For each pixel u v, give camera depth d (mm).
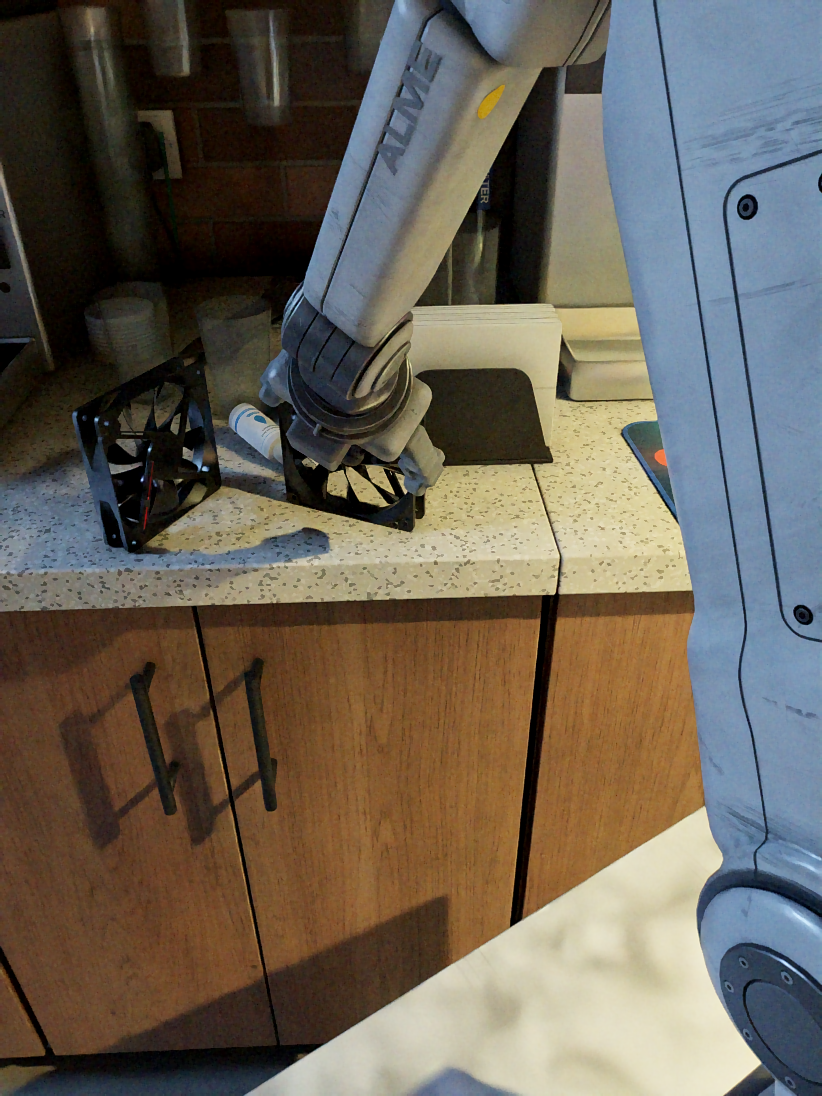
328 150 1206
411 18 236
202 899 947
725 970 237
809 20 155
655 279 203
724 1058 549
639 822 900
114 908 950
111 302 1030
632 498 745
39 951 992
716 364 196
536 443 784
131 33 1118
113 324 981
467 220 1267
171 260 1284
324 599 690
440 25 235
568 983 590
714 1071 543
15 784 830
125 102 1163
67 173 1036
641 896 644
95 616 717
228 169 1215
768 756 218
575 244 978
